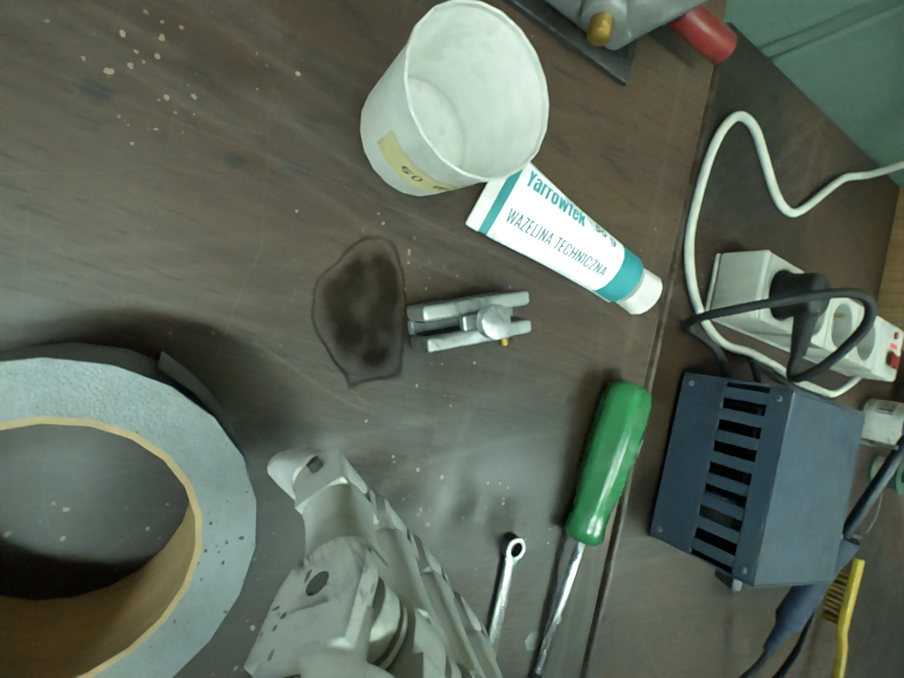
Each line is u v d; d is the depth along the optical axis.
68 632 0.159
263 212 0.199
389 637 0.070
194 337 0.191
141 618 0.156
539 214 0.251
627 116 0.296
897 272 0.541
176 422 0.148
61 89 0.165
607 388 0.294
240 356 0.199
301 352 0.211
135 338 0.181
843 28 0.373
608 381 0.306
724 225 0.401
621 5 0.232
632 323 0.313
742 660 0.471
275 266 0.203
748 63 0.400
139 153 0.177
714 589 0.437
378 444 0.233
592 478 0.283
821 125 0.463
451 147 0.236
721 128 0.381
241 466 0.158
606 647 0.371
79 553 0.178
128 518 0.185
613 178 0.294
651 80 0.304
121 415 0.141
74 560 0.177
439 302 0.226
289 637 0.063
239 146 0.193
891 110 0.446
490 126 0.220
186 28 0.181
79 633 0.158
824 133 0.467
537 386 0.278
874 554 0.606
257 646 0.065
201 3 0.183
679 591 0.411
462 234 0.246
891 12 0.349
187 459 0.150
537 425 0.281
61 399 0.134
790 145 0.440
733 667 0.464
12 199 0.161
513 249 0.262
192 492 0.151
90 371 0.136
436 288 0.241
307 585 0.071
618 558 0.370
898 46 0.376
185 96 0.183
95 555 0.180
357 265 0.220
